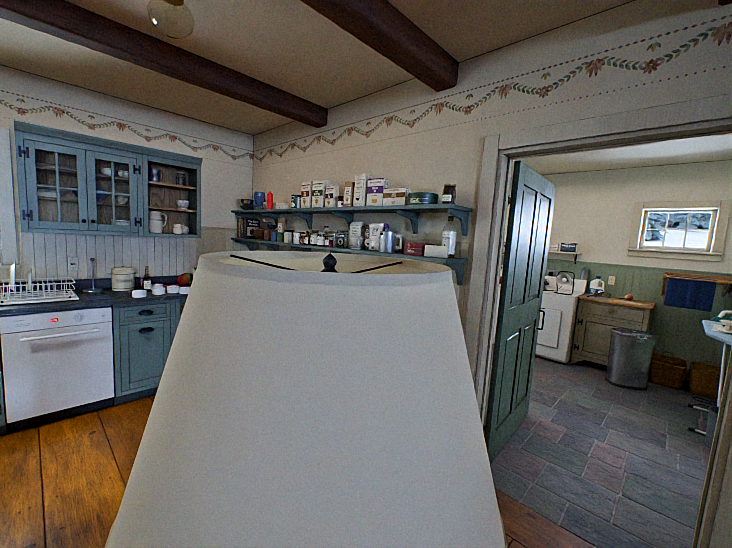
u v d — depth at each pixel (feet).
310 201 9.454
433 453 0.765
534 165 14.704
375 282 0.757
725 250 12.309
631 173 14.110
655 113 4.574
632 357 11.868
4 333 7.118
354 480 0.680
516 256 7.011
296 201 9.956
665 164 13.301
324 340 0.713
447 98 6.850
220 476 0.689
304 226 10.552
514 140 5.894
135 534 0.773
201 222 11.631
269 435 0.684
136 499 0.812
